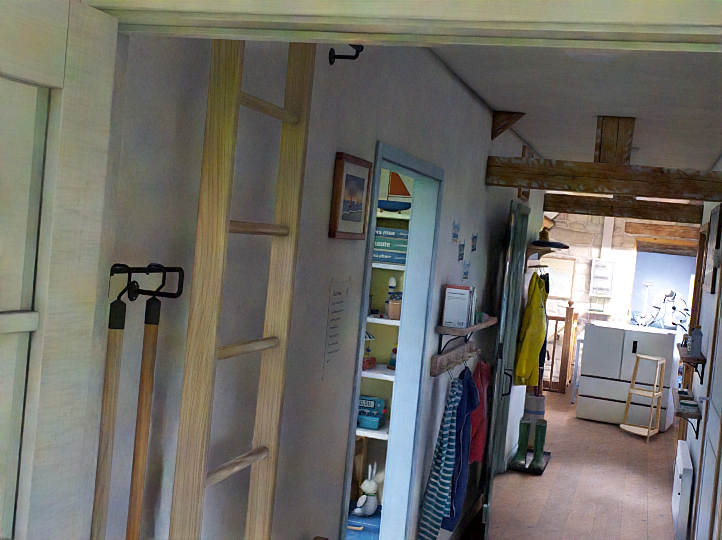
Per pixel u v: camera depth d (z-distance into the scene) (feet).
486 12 3.684
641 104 15.350
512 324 24.347
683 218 26.245
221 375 7.210
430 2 3.745
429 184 13.786
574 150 23.153
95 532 5.101
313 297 9.042
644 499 23.268
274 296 7.080
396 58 10.954
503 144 19.147
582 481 24.467
